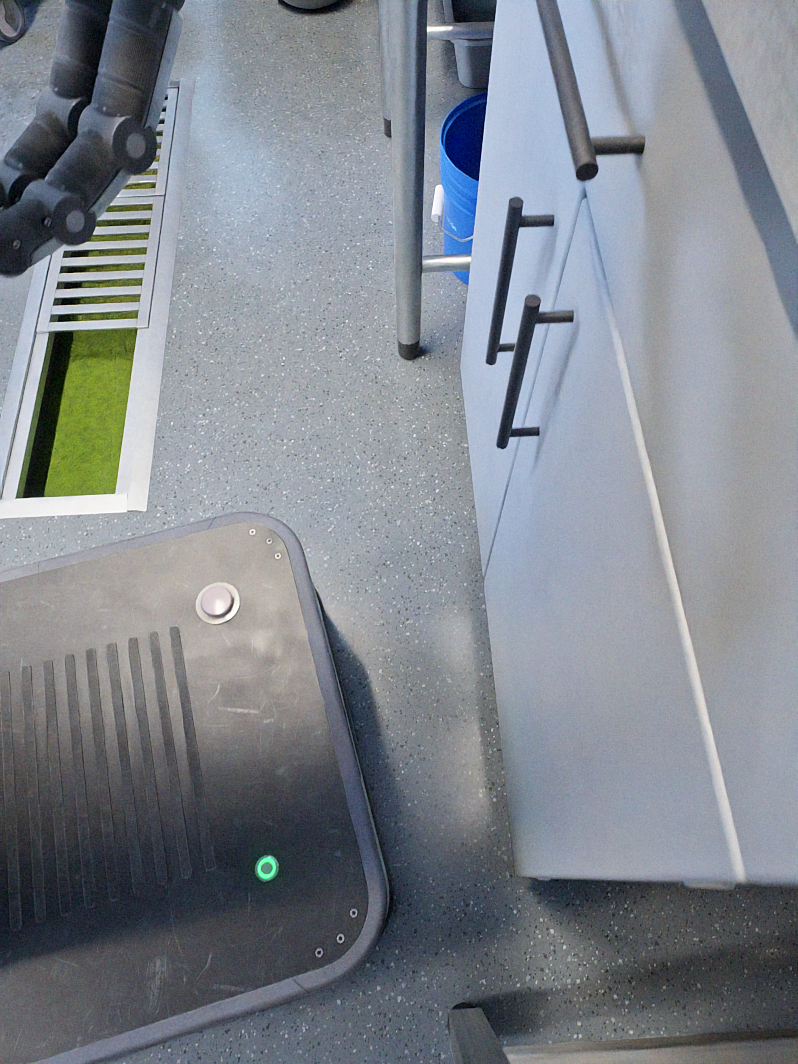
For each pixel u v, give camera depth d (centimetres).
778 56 18.7
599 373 39.6
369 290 131.5
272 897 65.7
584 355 42.3
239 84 157.3
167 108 153.0
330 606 105.3
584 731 46.8
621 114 34.0
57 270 133.2
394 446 117.1
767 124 19.4
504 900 88.7
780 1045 60.8
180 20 29.6
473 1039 66.1
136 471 114.6
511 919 87.8
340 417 119.5
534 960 85.9
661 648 32.4
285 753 71.1
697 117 26.1
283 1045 82.4
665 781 32.7
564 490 48.8
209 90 156.5
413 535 110.1
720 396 25.4
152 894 65.8
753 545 23.7
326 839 67.7
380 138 149.4
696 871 29.7
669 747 32.0
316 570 107.7
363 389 122.0
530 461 59.9
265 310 129.6
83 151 29.7
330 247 136.2
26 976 63.1
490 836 91.8
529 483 60.8
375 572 107.5
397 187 93.5
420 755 96.1
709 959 85.9
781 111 18.7
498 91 66.0
